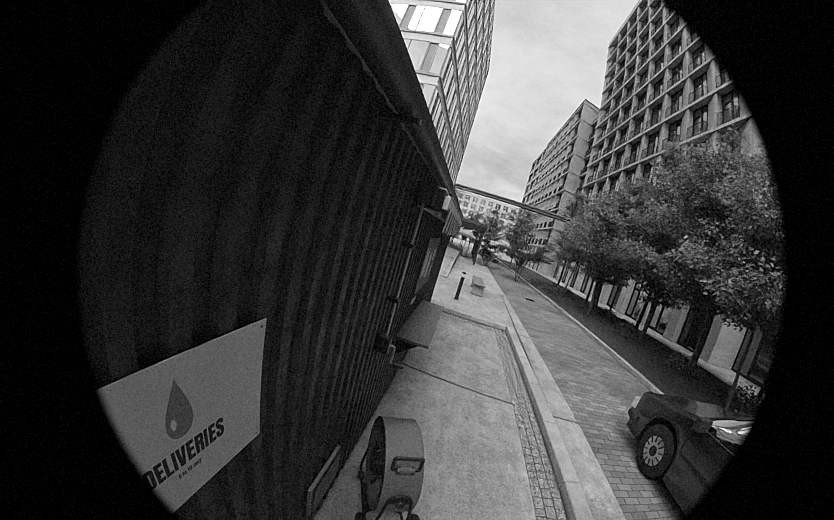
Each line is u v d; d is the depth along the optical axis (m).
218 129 0.306
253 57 0.316
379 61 0.501
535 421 3.260
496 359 5.022
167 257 0.292
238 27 0.248
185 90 0.238
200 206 0.324
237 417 0.508
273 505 0.763
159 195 0.263
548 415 3.239
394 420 1.681
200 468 0.384
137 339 0.266
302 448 0.959
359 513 1.374
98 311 0.192
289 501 0.906
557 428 2.972
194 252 0.336
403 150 1.145
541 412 3.283
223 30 0.239
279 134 0.455
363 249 1.067
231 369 0.470
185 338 0.347
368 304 1.418
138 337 0.267
